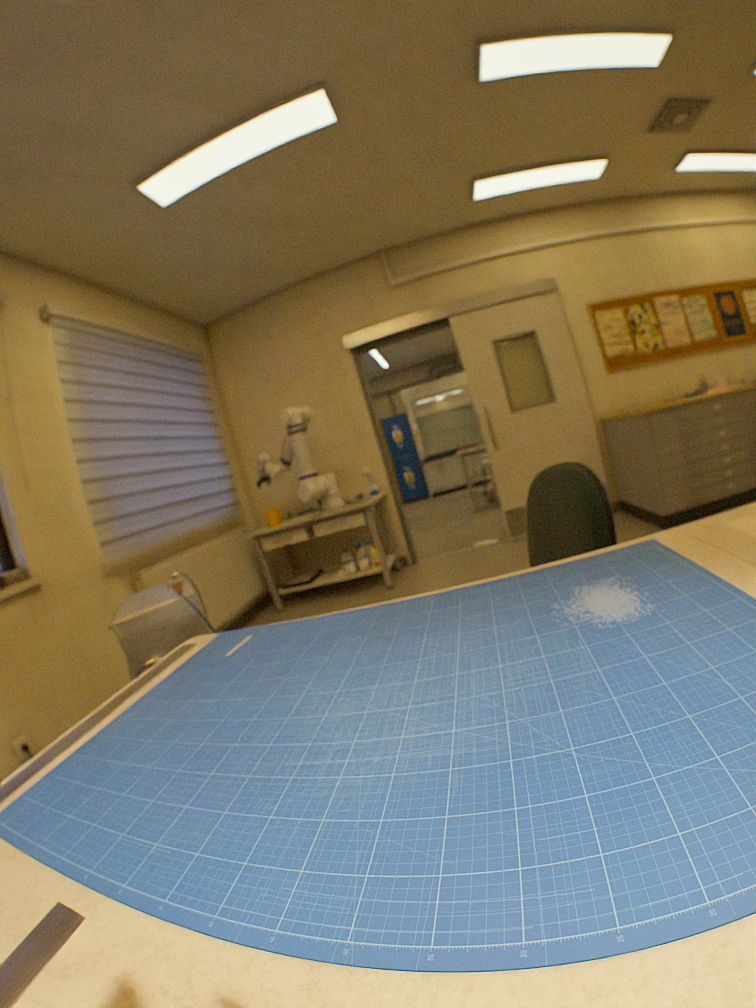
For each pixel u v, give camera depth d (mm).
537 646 437
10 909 158
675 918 114
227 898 196
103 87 901
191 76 1050
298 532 3344
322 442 3800
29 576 1585
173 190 1730
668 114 1634
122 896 192
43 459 1779
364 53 1184
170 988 124
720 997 65
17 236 1450
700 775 191
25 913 159
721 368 3012
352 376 3640
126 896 193
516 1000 106
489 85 1491
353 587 3659
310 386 3720
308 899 192
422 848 219
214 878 215
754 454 2333
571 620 468
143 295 2744
